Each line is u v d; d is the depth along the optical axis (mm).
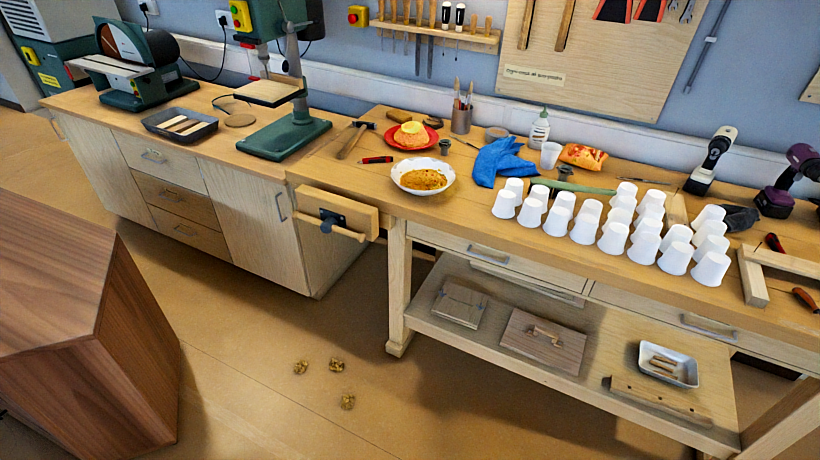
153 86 2000
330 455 1566
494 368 1871
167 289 2193
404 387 1789
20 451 1551
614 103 1529
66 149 3324
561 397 1770
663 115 1493
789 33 1222
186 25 2293
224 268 2324
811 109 1299
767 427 1241
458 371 1855
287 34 1514
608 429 1667
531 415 1705
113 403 1317
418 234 1426
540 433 1649
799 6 1181
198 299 2144
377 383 1800
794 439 1204
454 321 1687
